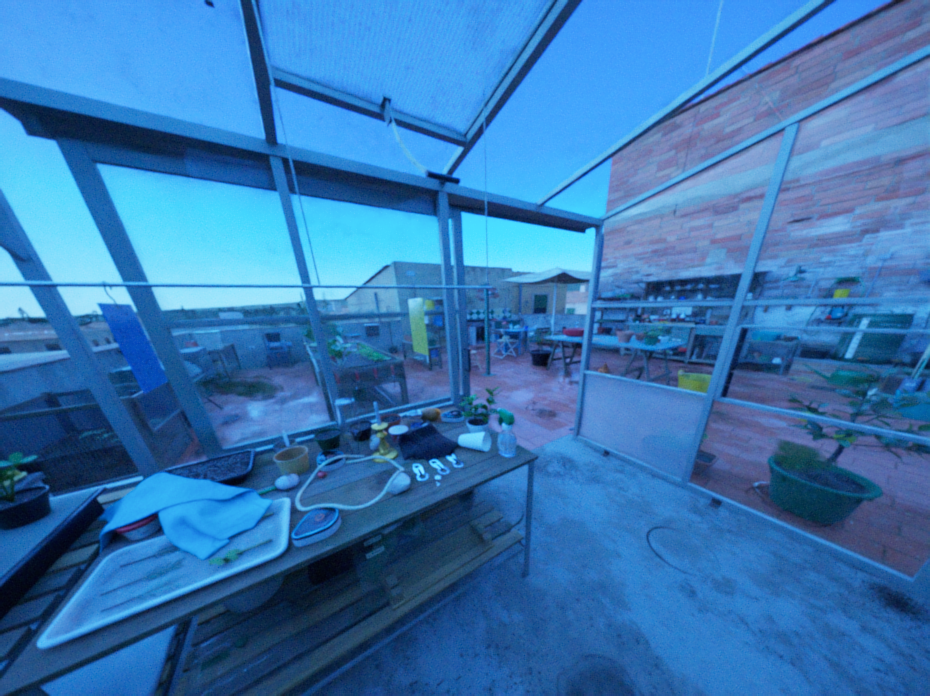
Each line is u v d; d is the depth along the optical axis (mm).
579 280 5789
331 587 873
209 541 567
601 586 1033
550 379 3853
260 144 748
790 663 799
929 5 2605
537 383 3680
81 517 621
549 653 841
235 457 846
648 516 1359
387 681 790
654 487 1567
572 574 1082
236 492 691
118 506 645
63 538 570
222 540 572
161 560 539
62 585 498
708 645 847
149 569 521
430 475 784
